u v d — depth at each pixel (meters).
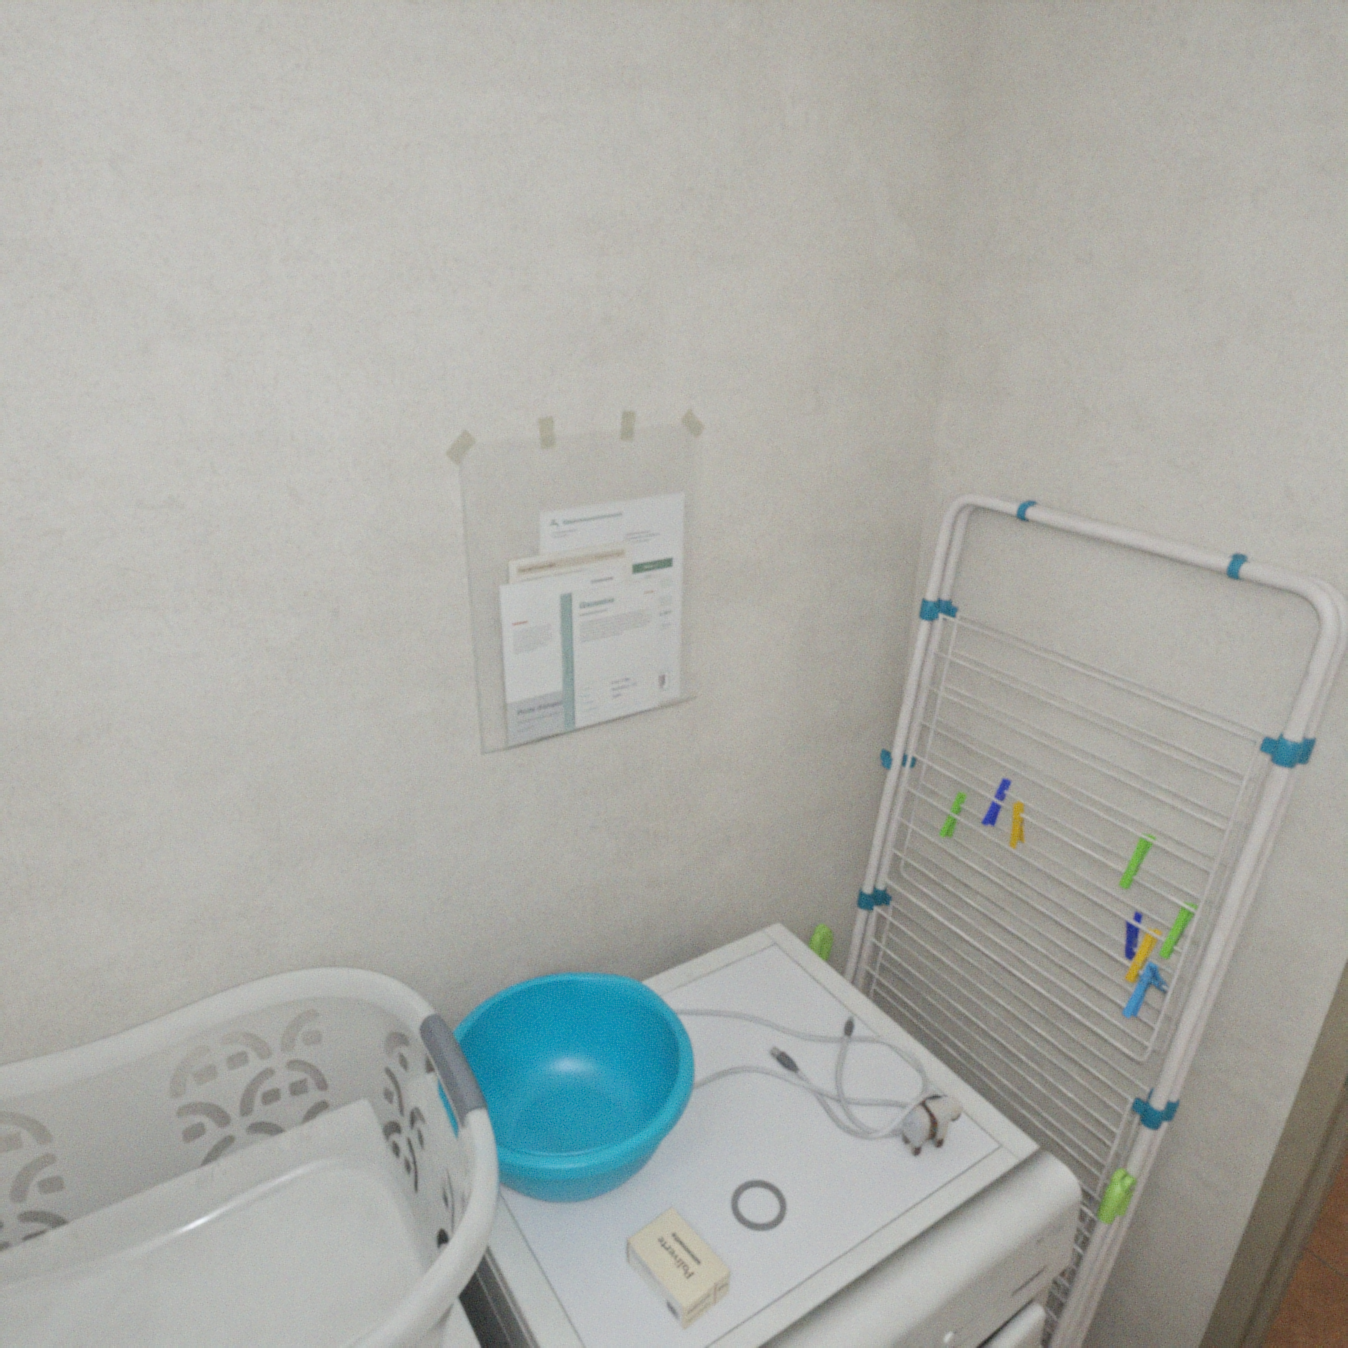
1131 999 1.231
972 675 1.520
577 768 1.327
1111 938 1.399
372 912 1.225
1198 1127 1.339
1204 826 1.240
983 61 1.274
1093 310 1.220
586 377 1.135
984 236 1.332
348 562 1.055
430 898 1.267
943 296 1.400
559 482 1.163
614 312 1.126
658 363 1.181
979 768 1.549
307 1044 1.239
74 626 0.928
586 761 1.332
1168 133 1.096
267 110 0.870
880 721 1.654
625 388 1.168
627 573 1.249
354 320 0.973
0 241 0.797
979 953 1.635
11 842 0.962
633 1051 1.196
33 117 0.781
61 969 1.033
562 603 1.205
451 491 1.092
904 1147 1.125
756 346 1.251
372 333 0.987
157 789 1.025
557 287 1.078
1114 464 1.241
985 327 1.363
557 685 1.247
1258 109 1.012
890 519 1.498
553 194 1.040
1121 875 1.363
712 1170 1.094
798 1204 1.056
